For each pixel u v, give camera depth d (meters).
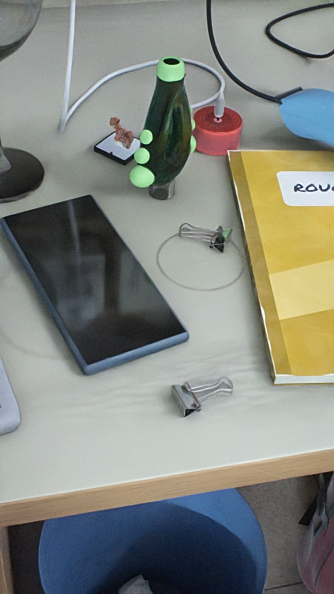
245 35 0.835
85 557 1.120
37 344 0.531
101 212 0.613
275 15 0.869
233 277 0.585
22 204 0.630
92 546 1.121
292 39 0.834
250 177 0.653
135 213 0.629
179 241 0.609
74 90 0.746
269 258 0.587
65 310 0.541
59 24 0.831
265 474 0.488
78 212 0.612
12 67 0.769
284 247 0.596
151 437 0.485
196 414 0.499
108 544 1.143
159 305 0.549
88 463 0.471
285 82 0.775
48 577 0.972
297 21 0.862
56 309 0.541
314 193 0.643
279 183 0.650
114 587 1.211
